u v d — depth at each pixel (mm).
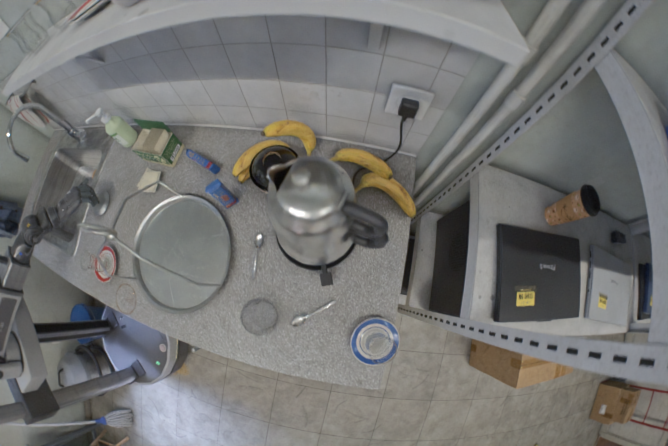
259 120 611
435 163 598
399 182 614
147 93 511
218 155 636
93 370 1037
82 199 489
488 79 332
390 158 630
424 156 639
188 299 544
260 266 567
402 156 632
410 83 396
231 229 588
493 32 117
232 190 611
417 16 127
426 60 334
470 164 611
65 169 757
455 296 698
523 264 472
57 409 419
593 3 90
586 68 178
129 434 1138
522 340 287
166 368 1086
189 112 600
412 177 617
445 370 1308
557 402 1166
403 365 1325
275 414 1253
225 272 544
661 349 62
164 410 1224
